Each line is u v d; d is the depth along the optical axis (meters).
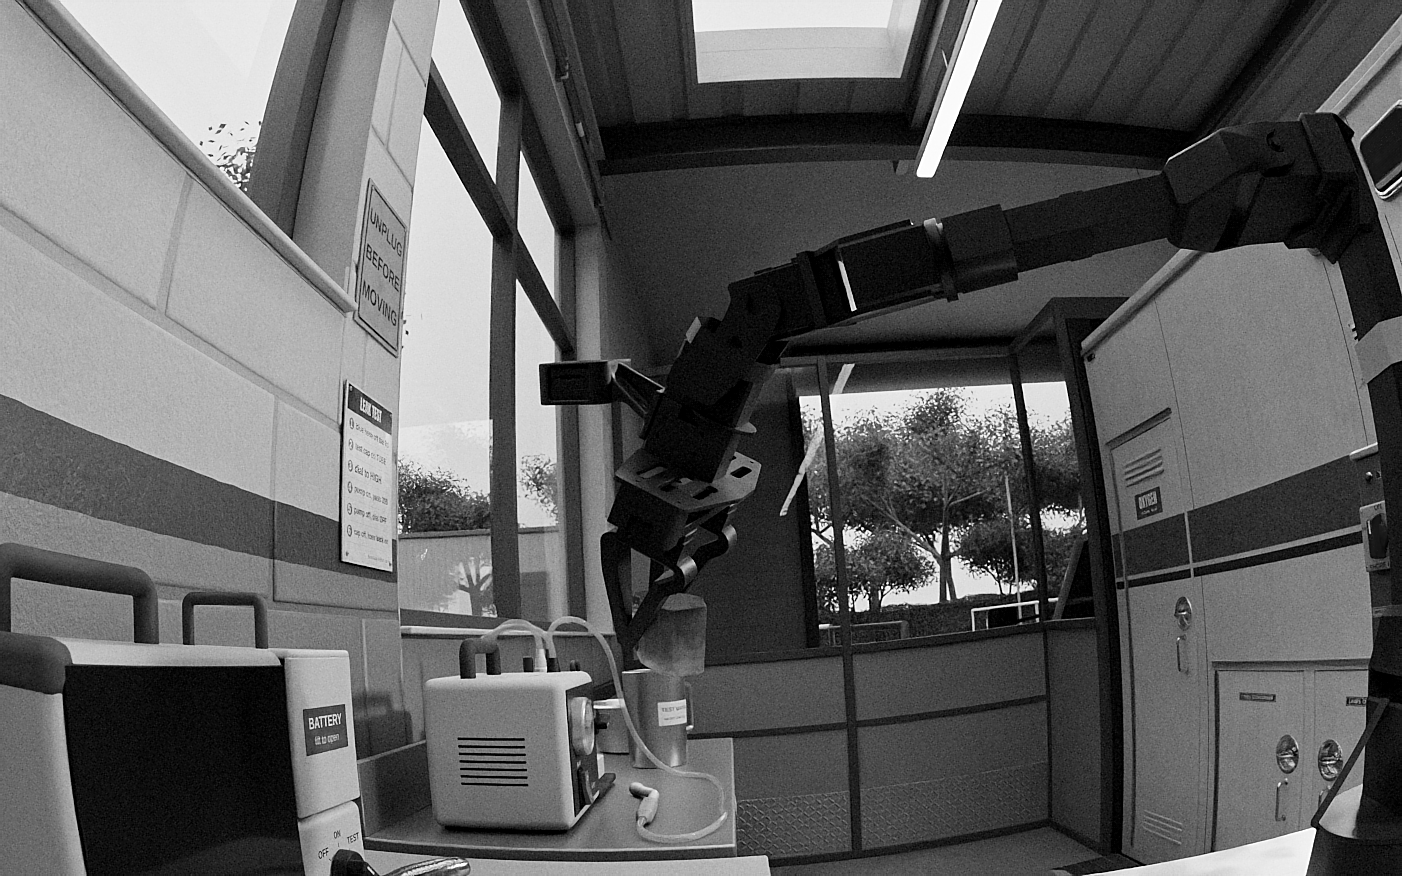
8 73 0.347
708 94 3.417
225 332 0.692
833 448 3.662
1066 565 23.432
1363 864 0.234
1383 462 0.309
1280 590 1.742
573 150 3.009
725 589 6.810
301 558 0.826
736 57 3.346
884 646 3.462
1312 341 1.553
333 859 0.440
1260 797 1.725
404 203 1.203
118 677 0.275
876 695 3.432
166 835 0.282
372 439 1.043
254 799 0.366
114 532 0.506
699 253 5.087
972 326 6.574
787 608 6.750
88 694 0.252
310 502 0.861
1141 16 2.697
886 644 3.464
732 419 0.459
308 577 0.837
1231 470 2.003
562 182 3.238
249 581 0.711
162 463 0.580
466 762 0.868
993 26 2.895
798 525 6.893
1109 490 2.880
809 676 3.467
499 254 2.388
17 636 0.238
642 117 3.566
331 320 0.941
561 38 2.543
